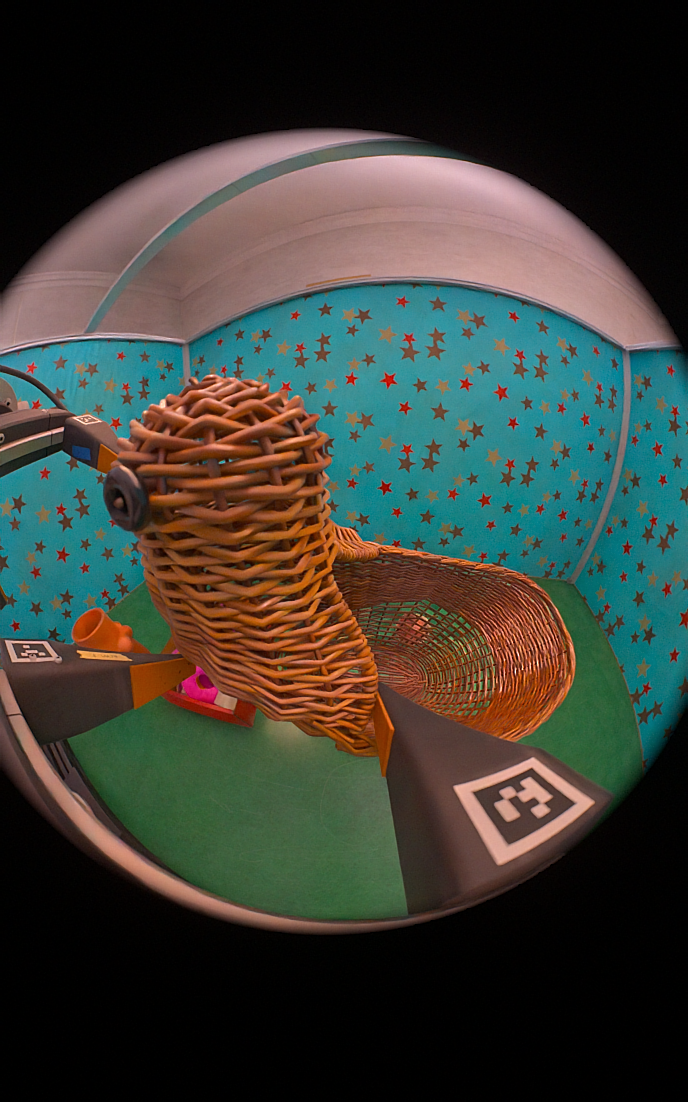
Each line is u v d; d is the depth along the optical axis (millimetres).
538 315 216
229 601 52
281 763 235
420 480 601
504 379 371
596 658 233
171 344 533
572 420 319
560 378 283
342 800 175
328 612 70
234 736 271
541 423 376
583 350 189
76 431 74
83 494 402
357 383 526
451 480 565
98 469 91
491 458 489
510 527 550
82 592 408
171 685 68
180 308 1064
